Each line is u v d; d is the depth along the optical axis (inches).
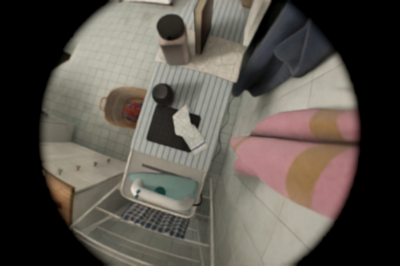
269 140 12.43
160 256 31.89
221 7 22.47
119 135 56.27
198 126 21.60
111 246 29.39
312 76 16.59
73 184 25.86
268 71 25.53
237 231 25.28
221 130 56.29
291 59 16.89
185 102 21.85
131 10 58.57
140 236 36.66
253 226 20.54
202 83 21.95
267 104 29.83
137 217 26.63
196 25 16.03
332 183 5.05
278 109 24.11
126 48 57.74
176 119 21.37
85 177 30.81
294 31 14.49
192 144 21.35
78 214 25.40
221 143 56.09
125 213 26.89
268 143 11.81
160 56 22.04
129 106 52.23
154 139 21.53
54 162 30.69
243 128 42.82
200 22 15.36
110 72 57.32
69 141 54.66
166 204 16.22
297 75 17.26
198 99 21.86
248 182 27.90
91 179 31.07
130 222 25.68
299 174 7.03
